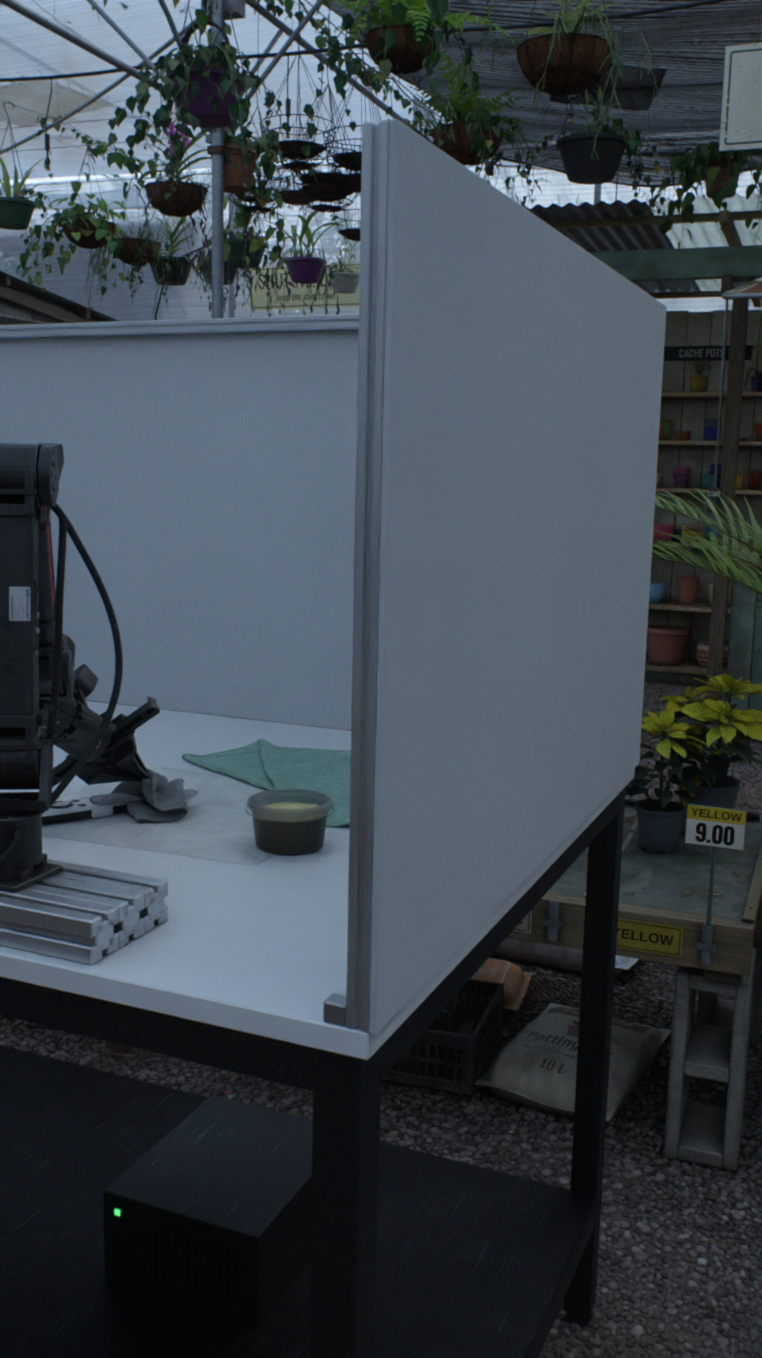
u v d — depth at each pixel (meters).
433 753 0.997
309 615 2.009
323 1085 0.972
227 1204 1.641
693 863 2.623
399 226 0.841
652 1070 2.791
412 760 0.954
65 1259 1.722
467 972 1.187
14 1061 2.285
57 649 1.194
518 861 1.261
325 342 1.926
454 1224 1.821
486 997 2.906
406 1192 1.899
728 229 5.766
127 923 1.094
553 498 1.262
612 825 1.803
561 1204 1.877
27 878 1.127
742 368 5.868
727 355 7.577
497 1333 1.593
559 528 1.294
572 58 3.411
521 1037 2.738
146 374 2.064
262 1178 1.702
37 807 1.124
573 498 1.336
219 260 5.026
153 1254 1.647
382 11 3.576
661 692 7.608
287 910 1.192
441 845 1.035
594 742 1.537
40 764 1.139
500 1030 2.898
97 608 2.174
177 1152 1.762
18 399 2.175
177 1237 1.626
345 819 1.477
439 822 1.025
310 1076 0.975
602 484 1.455
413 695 0.944
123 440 2.101
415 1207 1.861
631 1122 2.559
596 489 1.429
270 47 5.375
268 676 2.057
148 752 1.828
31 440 2.177
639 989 3.218
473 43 5.210
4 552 1.125
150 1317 1.609
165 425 2.064
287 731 1.994
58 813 1.450
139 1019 1.035
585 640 1.445
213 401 2.021
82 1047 2.841
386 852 0.921
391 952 0.949
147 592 2.128
